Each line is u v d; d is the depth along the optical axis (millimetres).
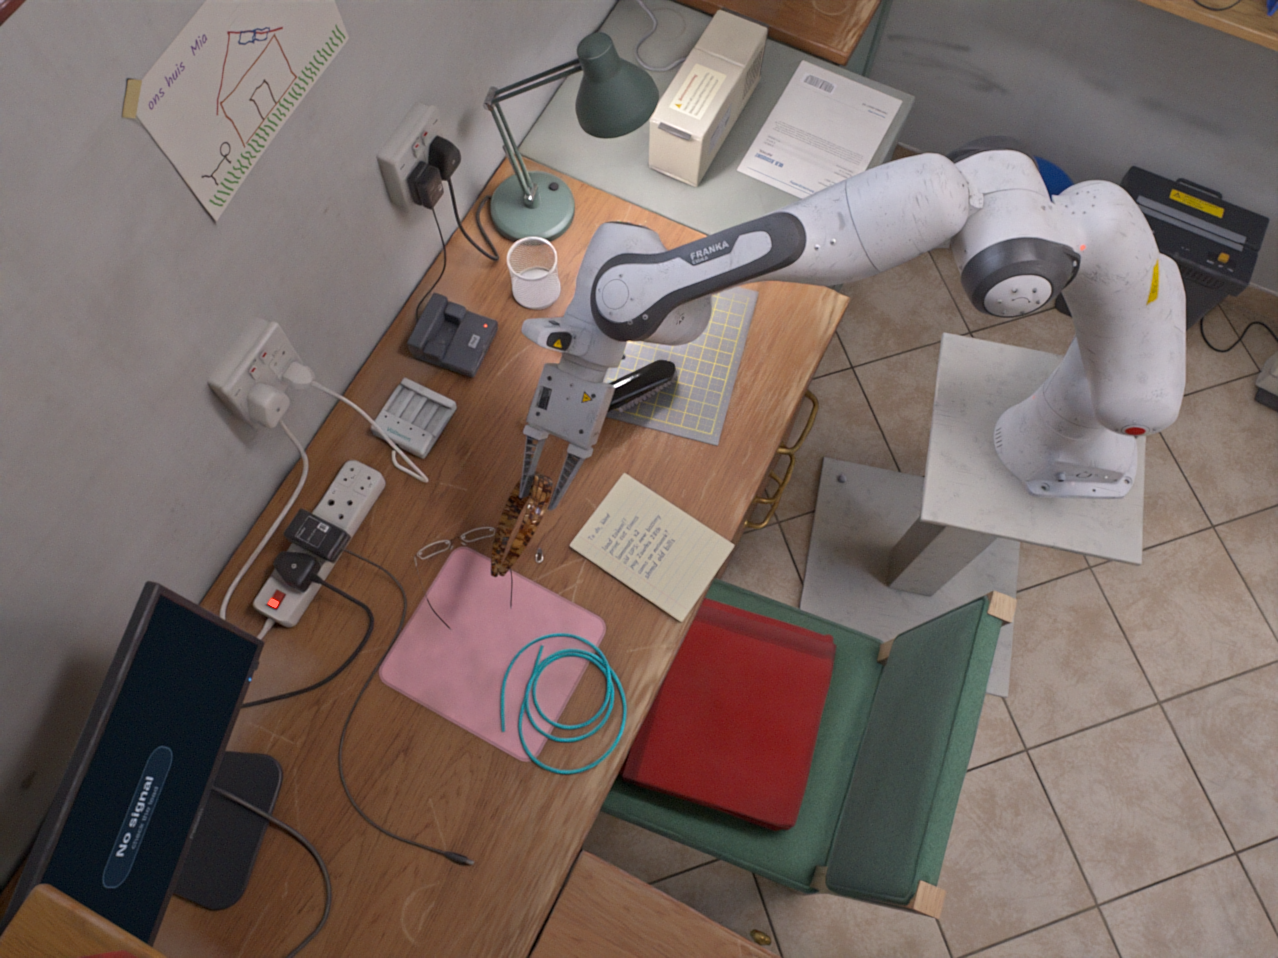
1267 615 2301
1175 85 2171
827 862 1651
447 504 1594
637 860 2091
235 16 1075
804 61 1962
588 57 1389
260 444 1515
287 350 1399
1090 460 1512
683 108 1739
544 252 1771
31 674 1249
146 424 1242
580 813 1424
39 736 1322
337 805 1424
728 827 1659
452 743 1458
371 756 1450
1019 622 2288
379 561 1558
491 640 1511
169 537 1398
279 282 1373
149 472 1291
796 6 1991
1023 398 1644
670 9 2010
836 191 1090
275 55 1159
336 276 1504
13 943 905
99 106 963
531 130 1895
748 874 2083
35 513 1129
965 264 1085
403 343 1700
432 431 1625
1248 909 2070
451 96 1587
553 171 1836
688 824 1661
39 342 1024
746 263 1087
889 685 1580
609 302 1133
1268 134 2167
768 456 1631
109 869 1135
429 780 1438
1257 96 2105
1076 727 2202
